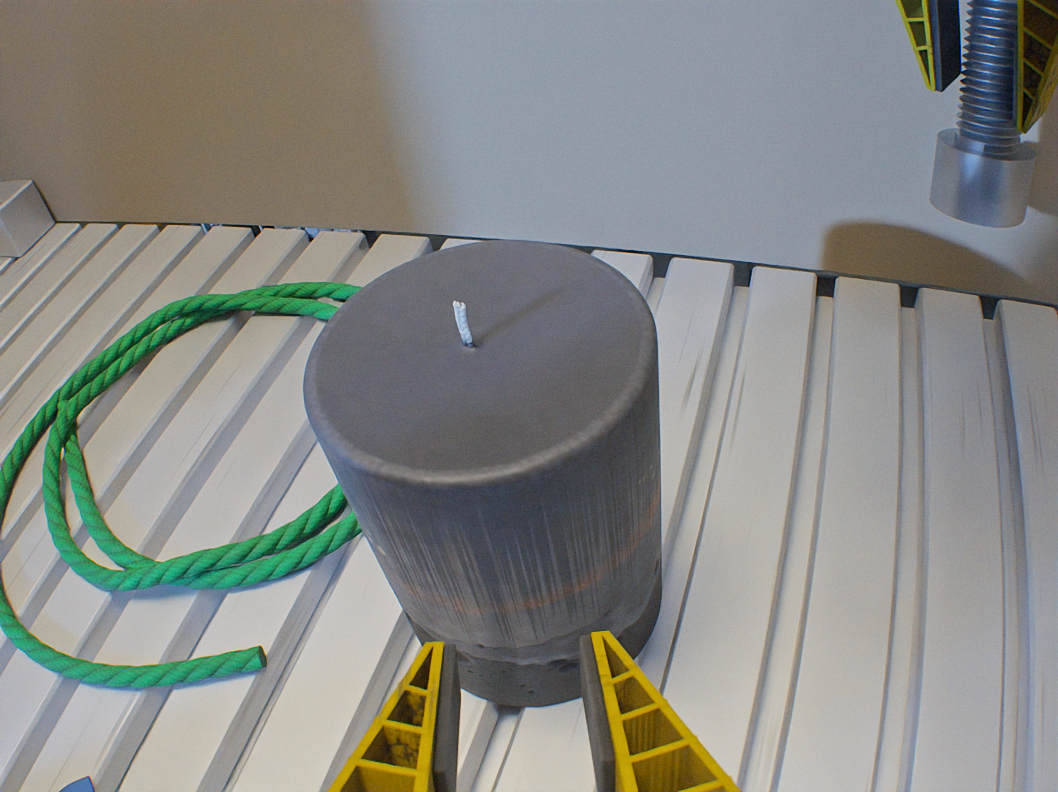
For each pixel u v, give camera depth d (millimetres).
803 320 304
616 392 151
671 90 287
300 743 212
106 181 421
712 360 297
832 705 199
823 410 287
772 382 284
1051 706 184
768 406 276
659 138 303
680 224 330
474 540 153
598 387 154
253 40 324
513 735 208
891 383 275
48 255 436
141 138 388
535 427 149
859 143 276
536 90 305
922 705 194
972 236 284
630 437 154
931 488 242
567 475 146
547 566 163
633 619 201
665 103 292
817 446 276
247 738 225
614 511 163
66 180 431
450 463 145
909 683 208
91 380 341
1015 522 237
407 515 152
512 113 316
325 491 277
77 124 394
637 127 303
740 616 223
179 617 247
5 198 424
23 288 422
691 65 277
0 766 212
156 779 207
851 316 302
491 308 177
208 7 317
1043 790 168
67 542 266
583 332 166
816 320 320
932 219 286
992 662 197
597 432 145
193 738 216
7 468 299
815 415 286
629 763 99
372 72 321
